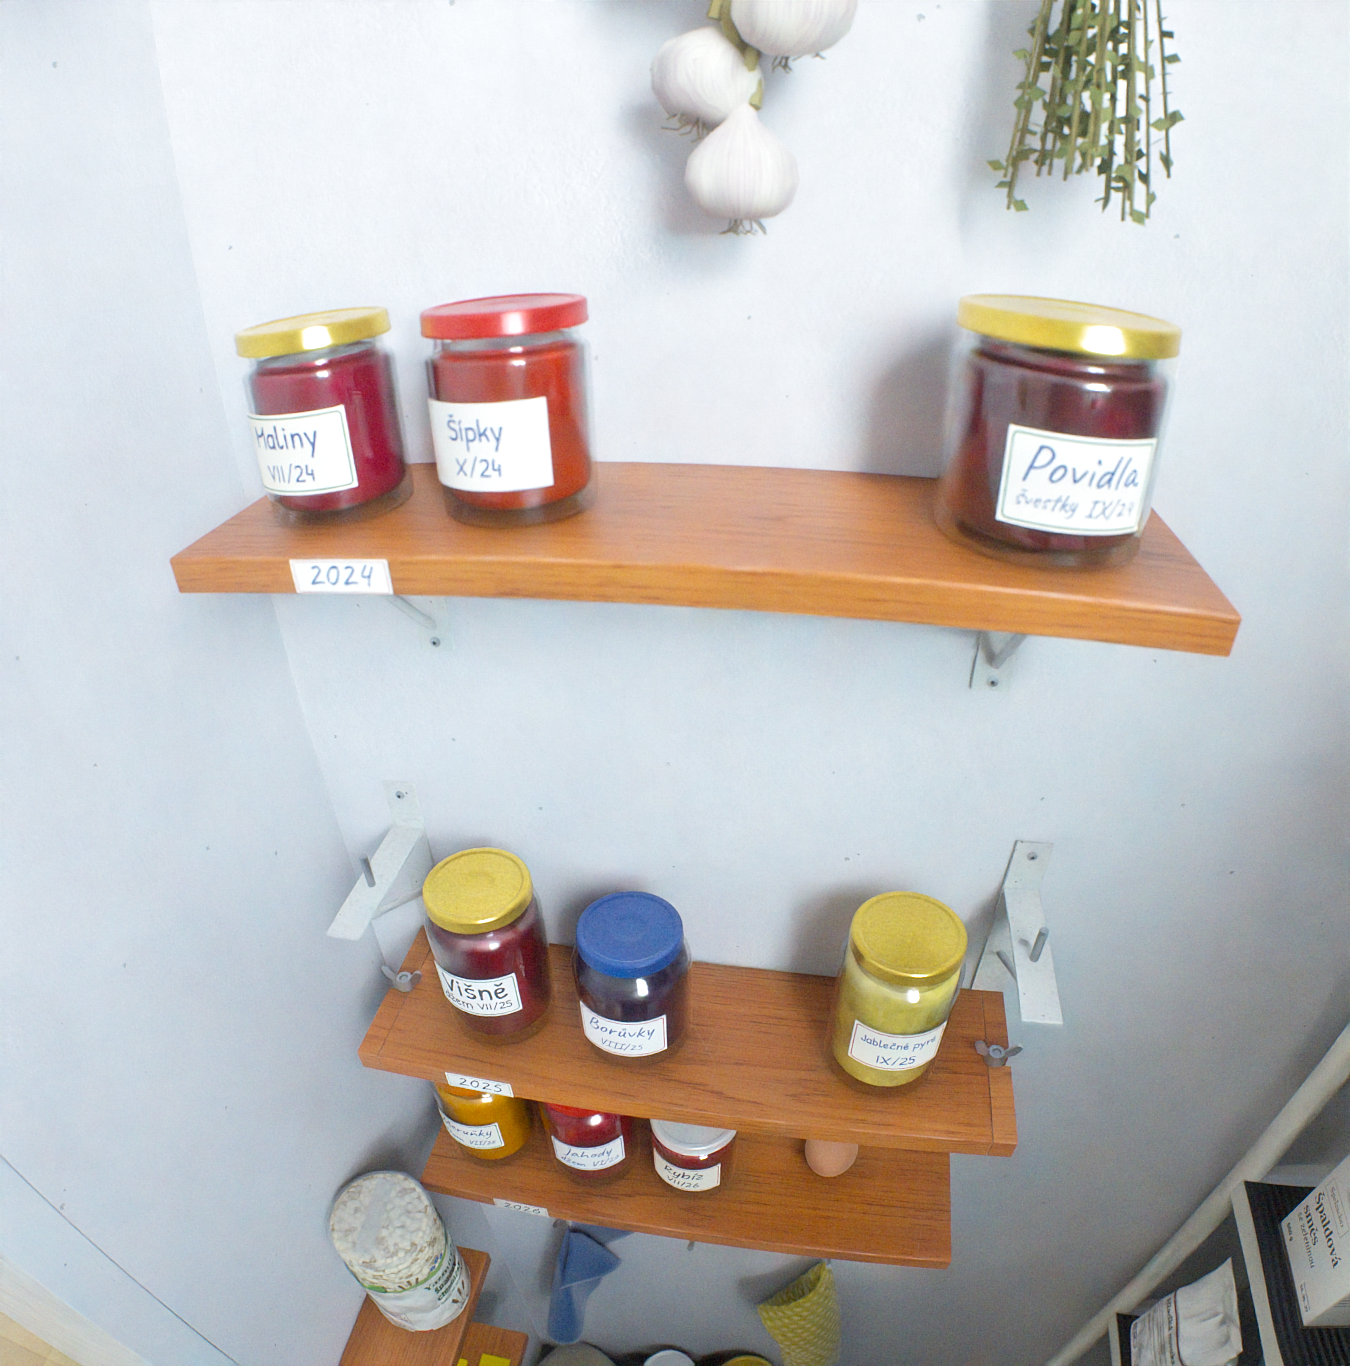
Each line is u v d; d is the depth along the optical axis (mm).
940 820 520
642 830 570
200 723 457
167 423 395
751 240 347
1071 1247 829
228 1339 491
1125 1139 691
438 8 300
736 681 489
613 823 571
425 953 643
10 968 331
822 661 471
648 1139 717
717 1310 1085
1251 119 268
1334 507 357
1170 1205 751
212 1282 477
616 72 310
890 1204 657
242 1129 515
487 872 538
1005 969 582
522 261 369
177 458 407
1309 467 349
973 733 479
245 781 505
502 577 329
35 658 335
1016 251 327
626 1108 543
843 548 323
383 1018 593
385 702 545
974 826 518
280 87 328
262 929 533
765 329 370
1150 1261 755
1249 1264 577
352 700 549
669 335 380
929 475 397
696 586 317
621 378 397
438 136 337
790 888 577
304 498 355
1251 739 443
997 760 487
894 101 299
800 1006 595
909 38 282
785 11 235
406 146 341
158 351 378
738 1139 714
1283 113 263
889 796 517
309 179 355
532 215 355
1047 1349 1028
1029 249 325
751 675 485
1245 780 459
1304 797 457
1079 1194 758
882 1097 532
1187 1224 696
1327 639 397
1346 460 342
